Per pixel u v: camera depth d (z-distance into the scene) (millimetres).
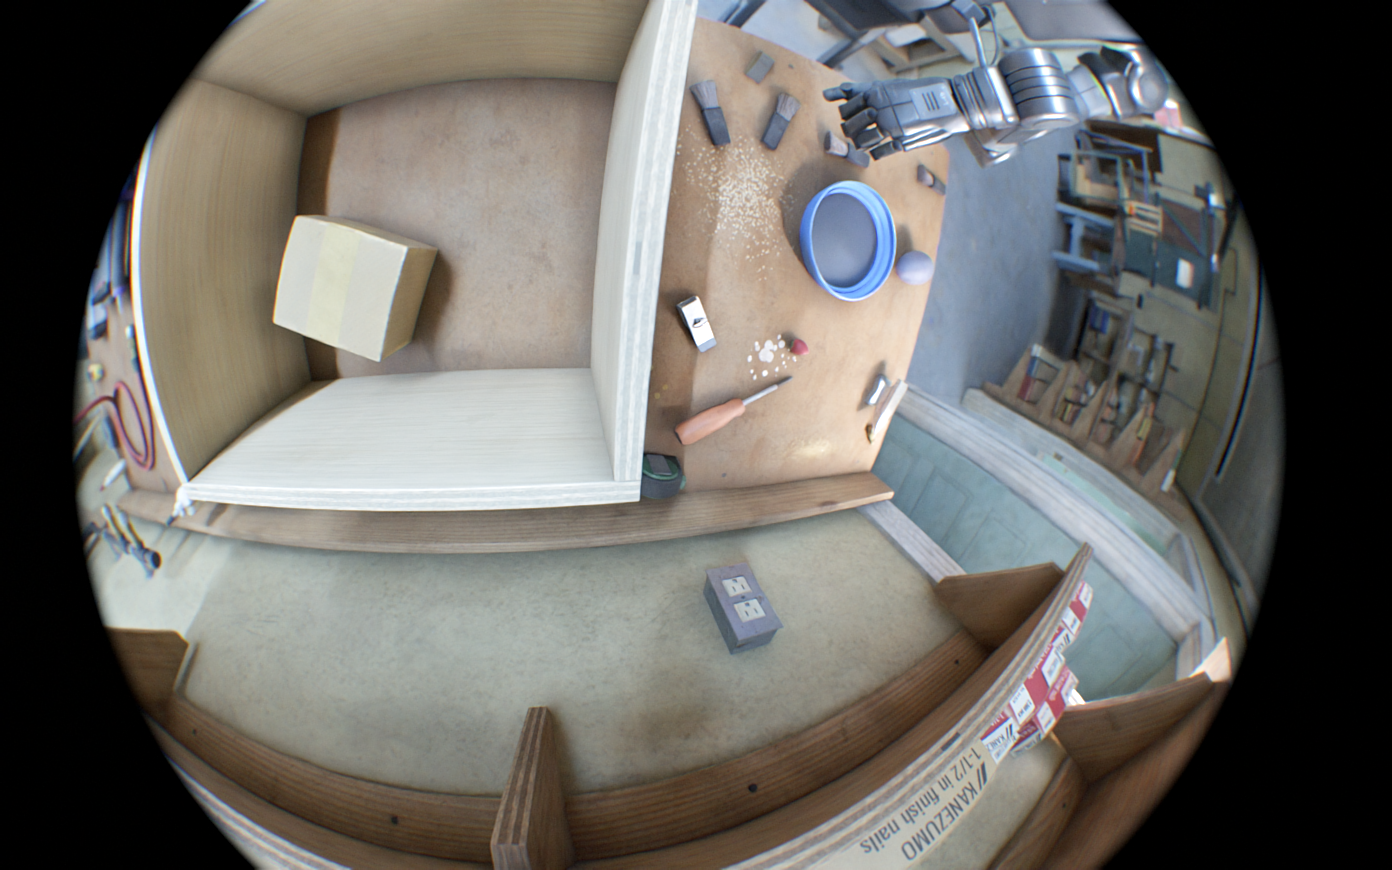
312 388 278
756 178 363
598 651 346
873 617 414
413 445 217
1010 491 1003
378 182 230
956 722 110
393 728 190
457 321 345
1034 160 1317
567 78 243
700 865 73
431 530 399
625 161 171
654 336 431
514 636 340
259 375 192
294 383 258
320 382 296
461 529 416
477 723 234
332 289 207
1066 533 752
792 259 431
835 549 546
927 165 399
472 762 195
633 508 519
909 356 589
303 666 189
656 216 150
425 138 227
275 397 223
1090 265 1489
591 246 355
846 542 563
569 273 363
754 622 359
